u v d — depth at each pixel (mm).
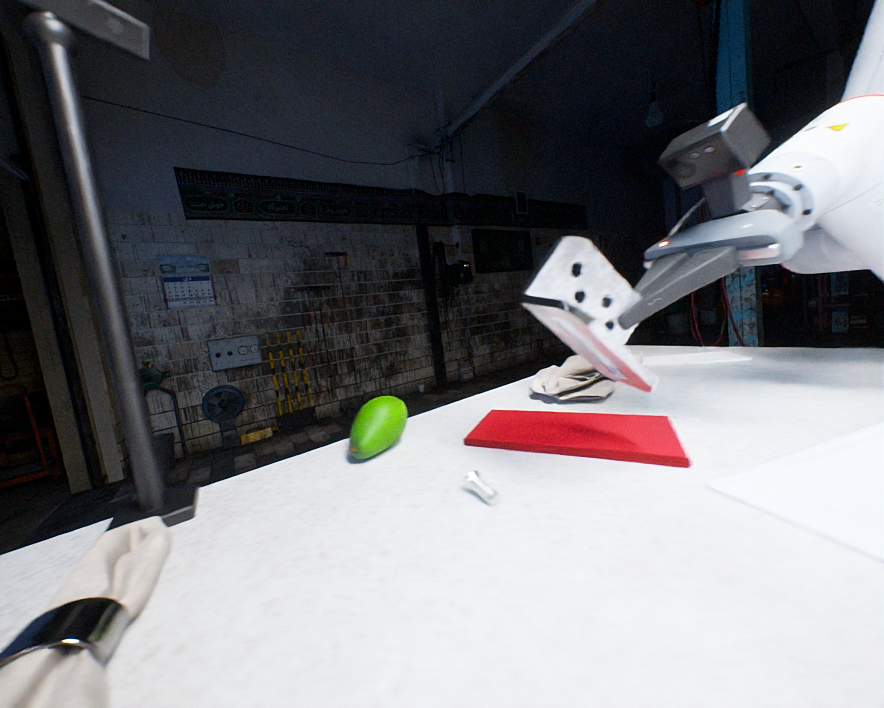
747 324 2012
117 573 200
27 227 2159
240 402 2845
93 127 2430
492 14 3121
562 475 270
